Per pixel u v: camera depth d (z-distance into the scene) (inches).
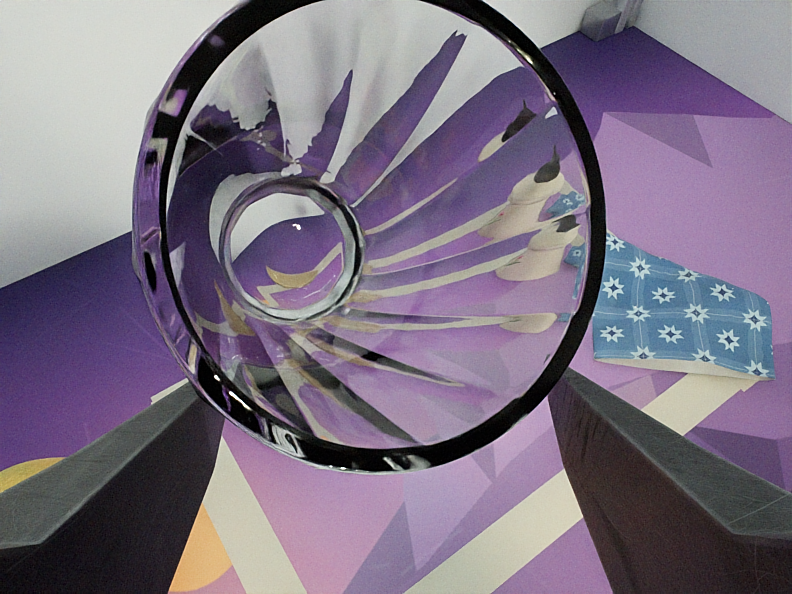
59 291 24.46
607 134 30.22
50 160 21.87
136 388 22.04
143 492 3.58
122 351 22.91
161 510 3.82
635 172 28.69
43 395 21.85
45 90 20.05
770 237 26.45
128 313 23.88
